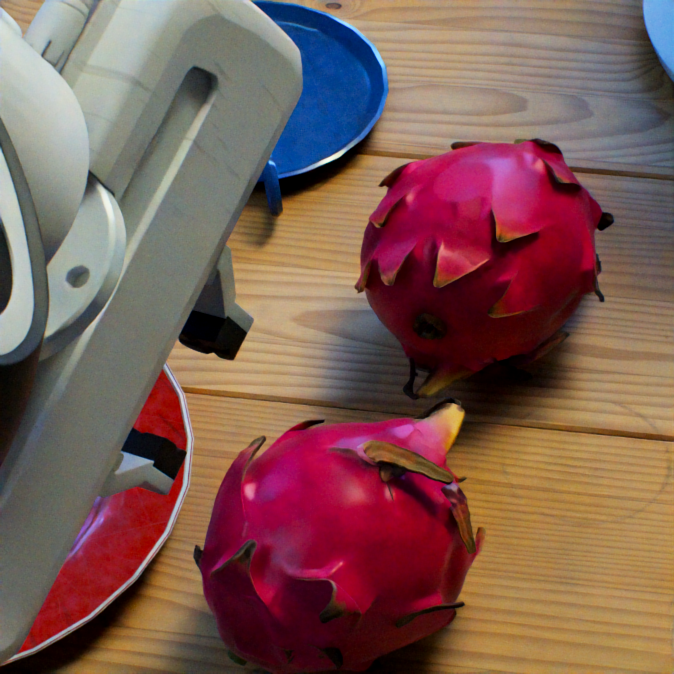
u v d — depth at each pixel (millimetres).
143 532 726
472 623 716
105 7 469
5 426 303
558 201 740
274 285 825
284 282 826
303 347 803
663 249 828
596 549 734
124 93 463
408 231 734
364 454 657
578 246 742
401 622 657
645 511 744
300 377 793
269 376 794
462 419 691
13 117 391
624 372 787
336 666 654
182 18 473
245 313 556
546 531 740
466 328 736
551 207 736
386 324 757
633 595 720
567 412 775
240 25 495
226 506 669
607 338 799
